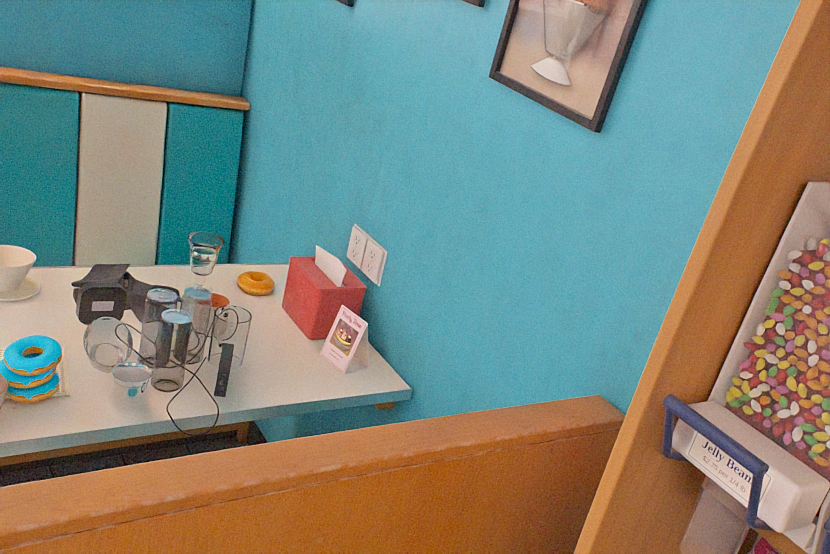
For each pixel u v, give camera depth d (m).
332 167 2.393
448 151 1.928
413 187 2.052
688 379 1.010
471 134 1.855
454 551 1.408
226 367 1.798
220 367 1.795
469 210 1.869
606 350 1.543
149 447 2.811
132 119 2.651
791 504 0.906
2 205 2.557
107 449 2.731
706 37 1.355
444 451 1.273
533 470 1.420
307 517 1.185
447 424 1.329
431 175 1.987
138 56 2.676
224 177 2.877
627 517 1.087
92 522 0.998
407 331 2.095
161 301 1.813
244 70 2.882
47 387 1.688
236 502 1.102
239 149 2.870
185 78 2.778
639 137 1.466
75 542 1.001
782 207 0.941
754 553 1.198
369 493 1.231
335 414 2.425
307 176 2.525
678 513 1.151
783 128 0.875
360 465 1.190
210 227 2.919
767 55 1.272
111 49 2.629
